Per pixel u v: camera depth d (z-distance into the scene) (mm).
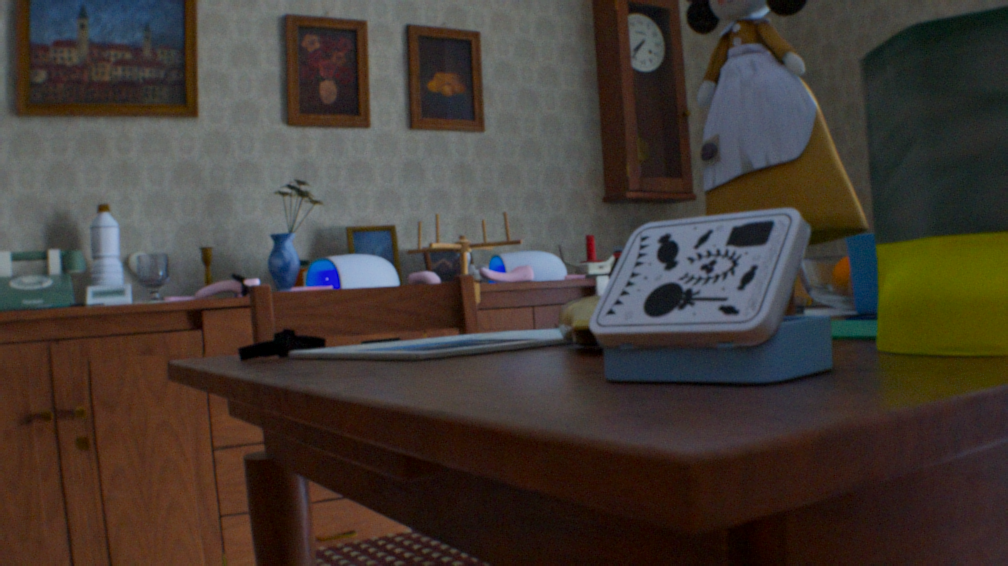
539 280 2687
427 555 1258
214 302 1988
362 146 2685
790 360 404
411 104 2752
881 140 540
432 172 2816
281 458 906
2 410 1738
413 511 624
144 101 2317
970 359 447
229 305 2007
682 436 272
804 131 790
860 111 3402
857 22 3362
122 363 1882
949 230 473
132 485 1892
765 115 800
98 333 1872
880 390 348
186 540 1958
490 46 2924
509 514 508
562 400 387
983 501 428
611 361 450
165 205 2365
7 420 1744
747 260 415
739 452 251
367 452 490
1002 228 453
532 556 490
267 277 2531
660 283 441
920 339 488
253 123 2498
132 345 1896
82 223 2241
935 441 304
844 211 776
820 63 3545
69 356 1820
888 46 512
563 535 462
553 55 3060
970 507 421
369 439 442
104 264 2171
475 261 2903
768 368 394
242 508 2035
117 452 1875
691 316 413
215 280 2447
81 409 1808
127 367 1888
